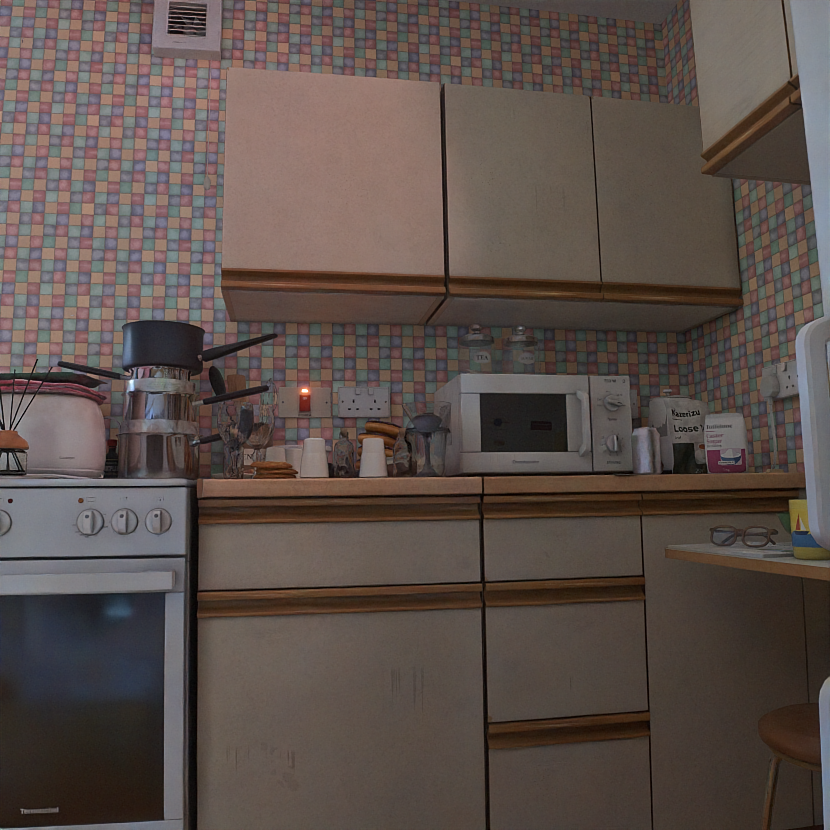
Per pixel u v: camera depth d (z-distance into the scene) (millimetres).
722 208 1966
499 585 1462
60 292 1957
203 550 1386
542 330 2169
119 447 1699
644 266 1906
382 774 1390
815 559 1111
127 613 1292
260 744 1361
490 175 1865
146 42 2077
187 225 2034
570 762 1452
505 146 1882
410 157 1834
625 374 2196
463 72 2228
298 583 1407
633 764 1472
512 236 1855
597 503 1535
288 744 1369
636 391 2163
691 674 1515
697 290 1923
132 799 1256
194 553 1441
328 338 2062
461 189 1847
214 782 1339
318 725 1382
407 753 1402
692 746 1497
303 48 2153
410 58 2205
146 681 1283
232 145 1763
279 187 1770
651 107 1967
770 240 1830
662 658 1509
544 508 1513
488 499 1479
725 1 1477
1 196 1960
